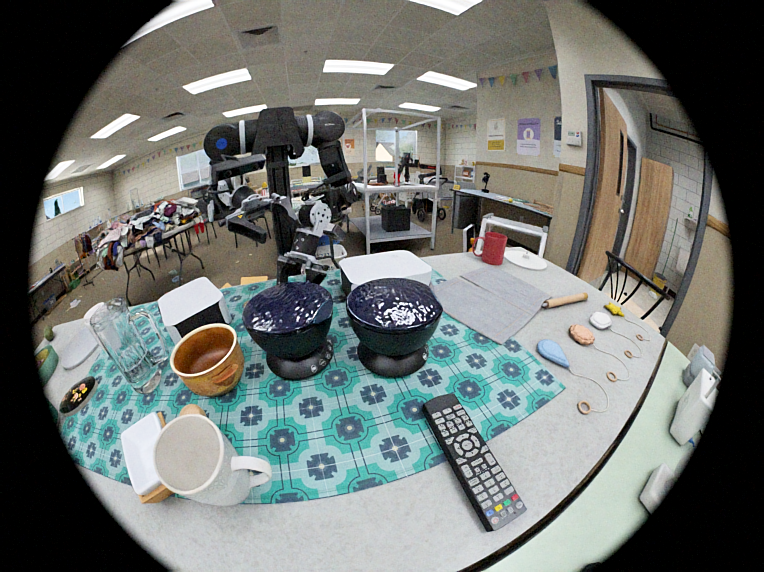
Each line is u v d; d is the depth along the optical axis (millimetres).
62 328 313
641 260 2129
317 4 1054
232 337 351
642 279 677
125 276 2601
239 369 320
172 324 346
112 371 272
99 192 3246
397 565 118
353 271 540
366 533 155
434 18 1359
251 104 3912
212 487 116
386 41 2001
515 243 3186
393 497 195
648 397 214
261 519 152
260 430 261
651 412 185
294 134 523
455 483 204
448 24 1443
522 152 2590
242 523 140
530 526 130
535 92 1950
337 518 169
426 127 7007
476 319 480
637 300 1790
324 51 2184
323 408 305
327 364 367
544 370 342
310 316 307
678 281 1621
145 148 3762
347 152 6733
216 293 455
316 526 157
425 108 5654
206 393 272
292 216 439
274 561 107
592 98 824
